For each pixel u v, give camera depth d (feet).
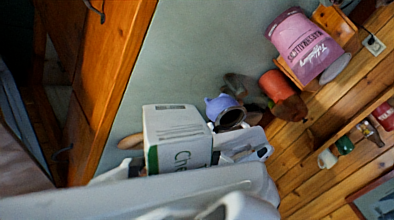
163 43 0.987
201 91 1.530
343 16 1.626
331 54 1.401
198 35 1.094
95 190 0.380
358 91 2.418
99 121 1.112
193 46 1.131
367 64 2.333
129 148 1.395
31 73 2.166
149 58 1.000
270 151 1.305
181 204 0.391
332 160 2.274
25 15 1.942
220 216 0.290
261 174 0.642
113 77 0.963
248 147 1.393
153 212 0.355
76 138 1.486
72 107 1.447
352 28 1.653
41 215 0.309
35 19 1.856
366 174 2.491
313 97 2.723
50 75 2.244
